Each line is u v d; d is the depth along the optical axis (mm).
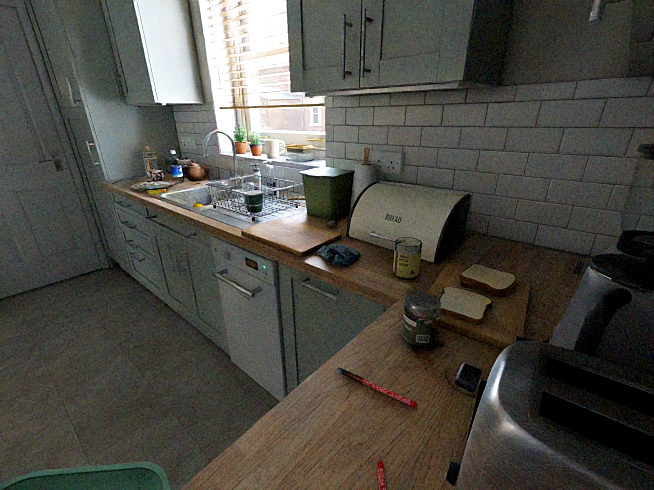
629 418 272
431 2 810
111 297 2520
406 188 1143
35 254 2605
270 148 1917
